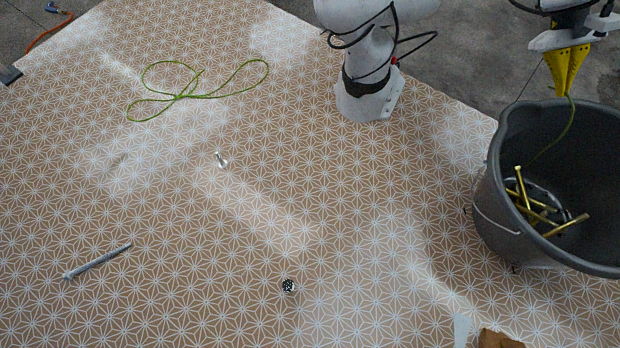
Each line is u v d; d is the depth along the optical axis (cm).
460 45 223.2
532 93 205.2
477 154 89.2
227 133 94.0
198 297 75.8
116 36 111.2
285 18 112.7
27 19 244.8
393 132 92.8
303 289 75.9
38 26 241.4
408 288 75.4
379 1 62.7
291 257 79.0
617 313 72.1
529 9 58.9
